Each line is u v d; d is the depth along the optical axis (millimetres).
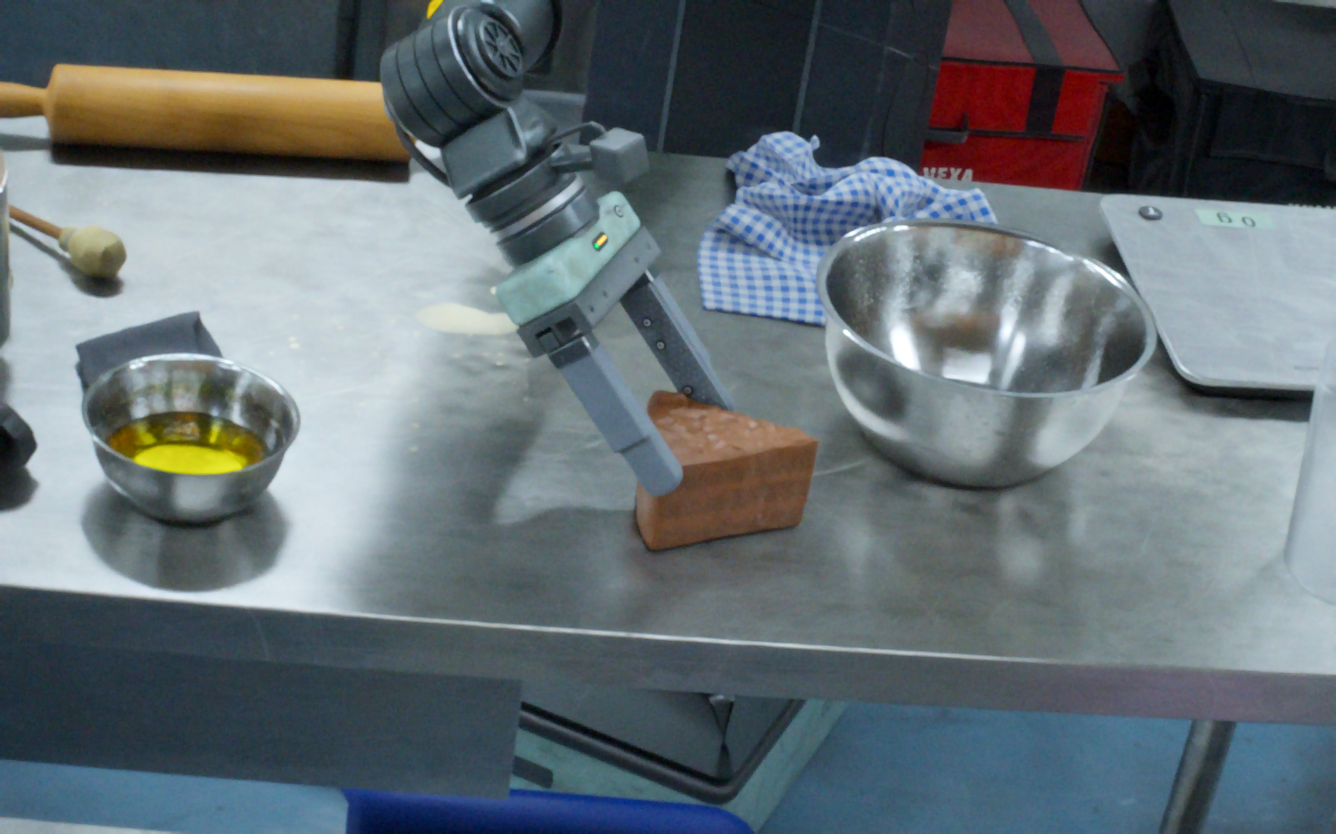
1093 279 1948
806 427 1908
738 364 1962
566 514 1779
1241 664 1753
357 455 1796
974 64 3375
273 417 1750
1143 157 3693
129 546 1675
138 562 1664
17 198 1996
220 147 2081
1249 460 1959
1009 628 1749
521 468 1814
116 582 1643
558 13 1790
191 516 1685
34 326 1860
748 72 2790
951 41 3410
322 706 1776
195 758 1787
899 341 1975
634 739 2698
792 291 2046
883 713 3132
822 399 1941
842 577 1768
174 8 2929
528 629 1675
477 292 1988
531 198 1695
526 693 2728
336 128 2086
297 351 1887
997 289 1984
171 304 1911
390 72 1691
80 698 1755
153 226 1994
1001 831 2988
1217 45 3532
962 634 1736
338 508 1744
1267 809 3085
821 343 2003
